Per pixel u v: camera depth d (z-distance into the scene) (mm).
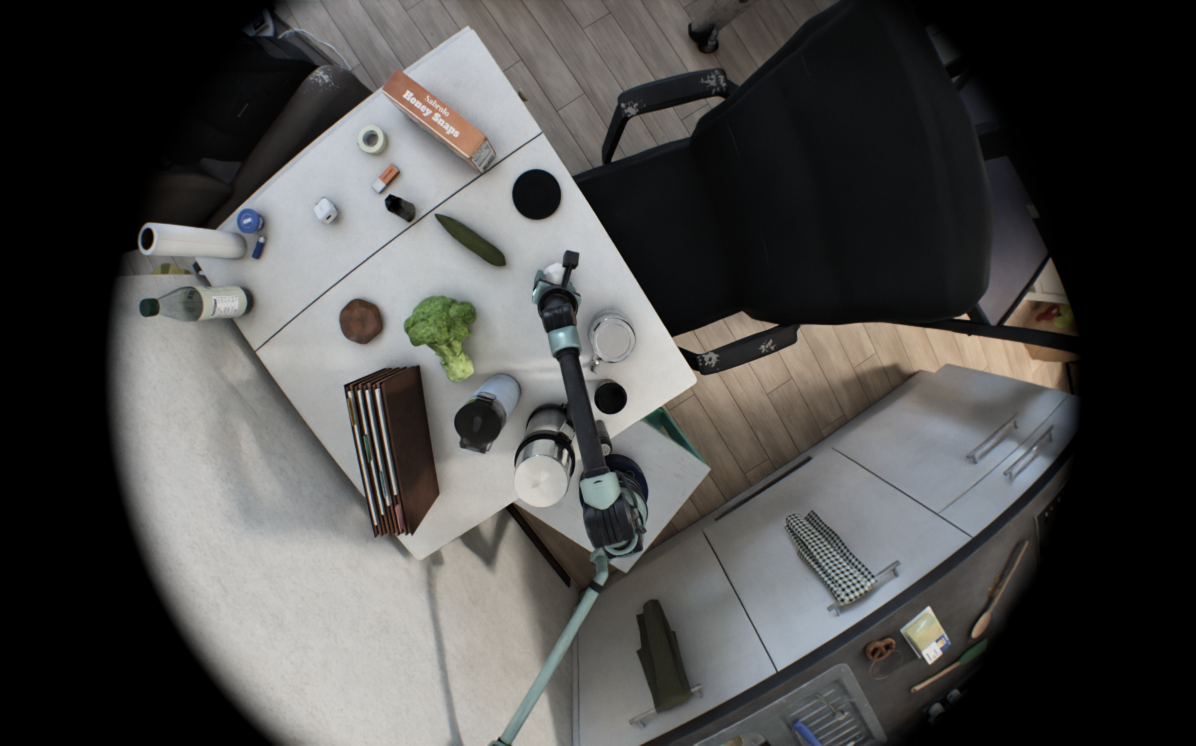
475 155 755
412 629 897
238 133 946
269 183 862
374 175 841
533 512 1112
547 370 931
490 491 978
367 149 813
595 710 1188
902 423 1469
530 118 835
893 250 649
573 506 1113
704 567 1474
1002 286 1010
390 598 897
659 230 1125
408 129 827
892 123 576
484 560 1343
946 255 557
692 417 1739
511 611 1300
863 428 1588
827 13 586
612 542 555
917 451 1312
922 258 596
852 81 606
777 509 1506
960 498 1061
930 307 607
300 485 855
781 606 1147
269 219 845
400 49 1437
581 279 899
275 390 940
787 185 811
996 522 908
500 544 1499
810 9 1460
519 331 913
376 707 692
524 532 1737
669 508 1126
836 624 997
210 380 777
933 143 526
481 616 1150
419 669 841
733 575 1361
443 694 852
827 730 980
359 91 1069
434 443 951
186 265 1536
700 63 1492
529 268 890
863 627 926
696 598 1368
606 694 1222
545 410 893
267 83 884
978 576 906
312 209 846
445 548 1197
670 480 1111
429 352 913
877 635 917
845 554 1115
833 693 953
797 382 1731
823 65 638
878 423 1556
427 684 833
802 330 1692
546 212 863
